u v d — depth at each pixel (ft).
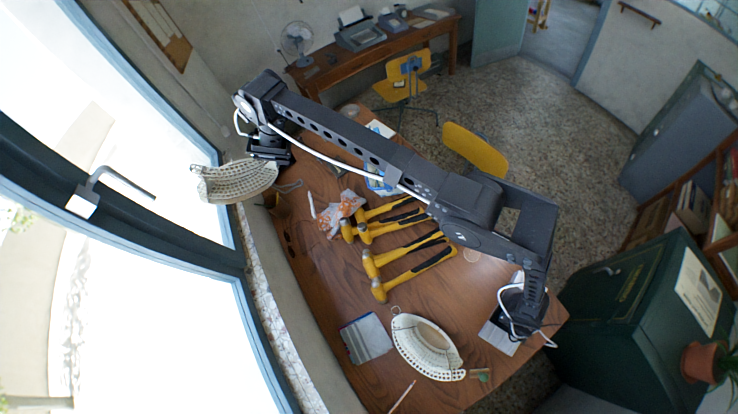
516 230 0.709
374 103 7.535
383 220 2.542
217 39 4.352
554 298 1.720
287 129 7.633
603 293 1.930
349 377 1.916
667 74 2.360
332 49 5.701
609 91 4.505
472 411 2.863
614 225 3.503
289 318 1.897
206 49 4.374
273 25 4.844
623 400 1.057
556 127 5.224
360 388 1.834
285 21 4.917
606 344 1.329
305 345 1.797
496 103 6.226
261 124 1.283
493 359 1.650
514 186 0.752
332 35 5.877
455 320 1.953
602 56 4.077
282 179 3.466
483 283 2.047
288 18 4.891
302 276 2.605
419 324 2.018
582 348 1.759
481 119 6.059
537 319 1.161
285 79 6.236
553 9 9.228
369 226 2.547
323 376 1.651
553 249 3.865
